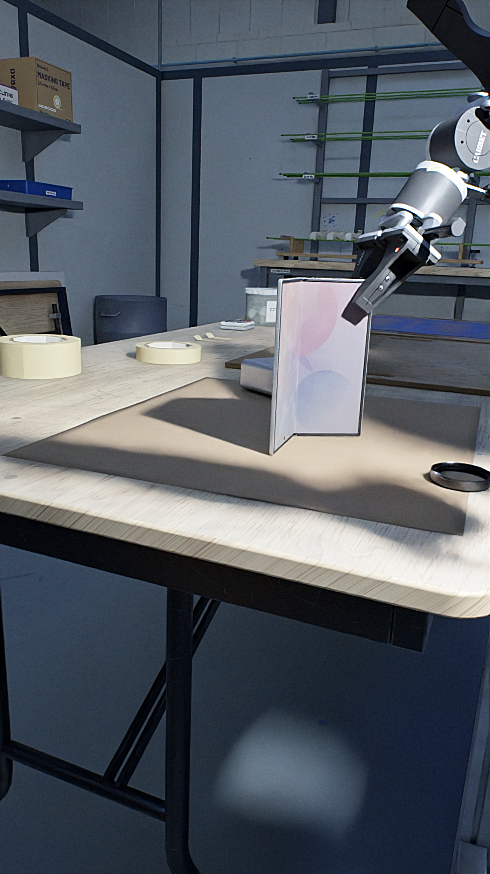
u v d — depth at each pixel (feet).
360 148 12.113
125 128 12.417
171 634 1.942
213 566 1.509
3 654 2.333
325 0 19.391
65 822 3.513
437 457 2.016
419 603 1.228
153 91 13.108
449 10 1.042
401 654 5.138
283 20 20.356
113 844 3.395
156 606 5.684
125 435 2.114
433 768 3.994
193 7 21.352
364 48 19.144
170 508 1.531
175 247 14.067
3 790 2.471
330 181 12.466
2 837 3.408
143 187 13.266
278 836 3.482
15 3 9.503
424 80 11.431
